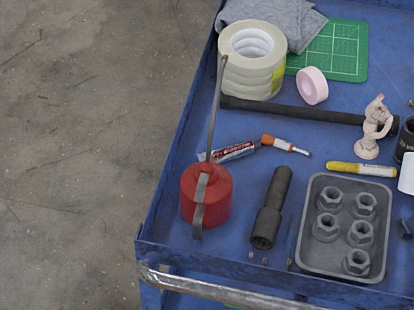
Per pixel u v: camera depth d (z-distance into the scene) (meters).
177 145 1.345
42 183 2.324
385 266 1.210
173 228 1.253
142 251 1.186
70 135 2.445
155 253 1.171
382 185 1.267
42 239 2.198
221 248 1.229
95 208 2.267
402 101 1.434
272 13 1.536
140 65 2.646
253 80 1.375
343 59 1.500
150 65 2.646
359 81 1.462
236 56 1.368
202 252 1.224
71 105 2.526
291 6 1.549
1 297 2.080
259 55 1.462
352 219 1.261
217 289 1.076
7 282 2.109
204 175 1.174
